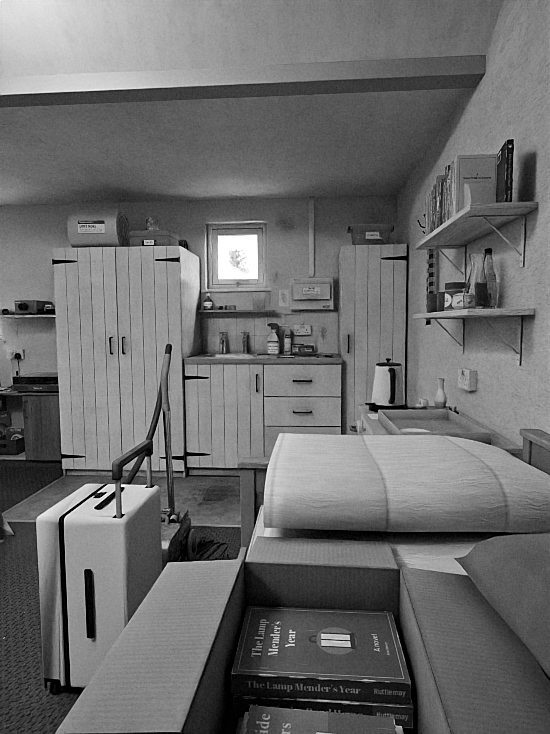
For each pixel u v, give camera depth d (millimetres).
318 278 3897
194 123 2485
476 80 1977
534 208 1478
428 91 2160
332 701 617
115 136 2649
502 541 694
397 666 638
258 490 1482
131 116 2397
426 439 1246
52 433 3775
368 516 889
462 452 1085
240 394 3500
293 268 3989
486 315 1586
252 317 4047
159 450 3539
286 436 1305
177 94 2080
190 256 3722
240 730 609
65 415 3570
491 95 1861
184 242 3878
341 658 654
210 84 2004
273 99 2227
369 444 1210
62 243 4114
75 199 3958
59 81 2048
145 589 1549
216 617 631
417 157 3015
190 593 698
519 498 892
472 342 2082
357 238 3932
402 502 892
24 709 1419
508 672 538
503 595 622
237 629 724
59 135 2630
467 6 1771
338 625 725
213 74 2000
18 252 4149
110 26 1873
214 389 3511
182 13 1824
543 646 523
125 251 3438
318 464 1018
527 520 882
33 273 4154
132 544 1442
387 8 1786
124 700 501
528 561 621
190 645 579
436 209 1974
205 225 4047
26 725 1362
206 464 3561
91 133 2605
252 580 786
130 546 1427
